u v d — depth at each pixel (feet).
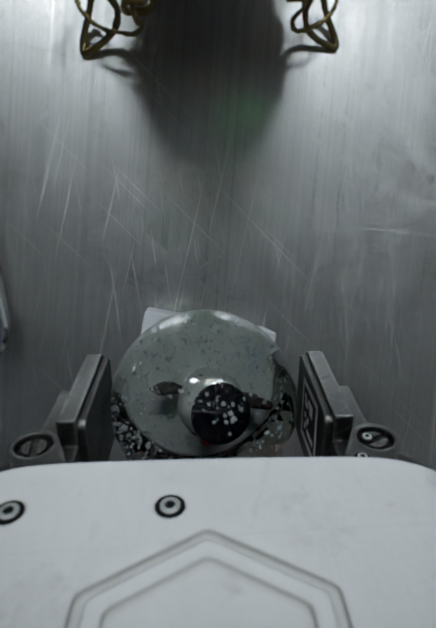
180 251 0.725
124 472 0.299
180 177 0.717
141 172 0.711
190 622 0.215
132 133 0.706
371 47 0.734
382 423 0.776
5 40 0.679
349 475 0.297
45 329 0.712
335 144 0.738
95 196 0.706
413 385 0.778
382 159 0.747
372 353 0.767
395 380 0.774
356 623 0.212
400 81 0.742
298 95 0.727
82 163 0.701
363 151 0.744
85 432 0.424
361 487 0.288
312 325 0.754
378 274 0.759
